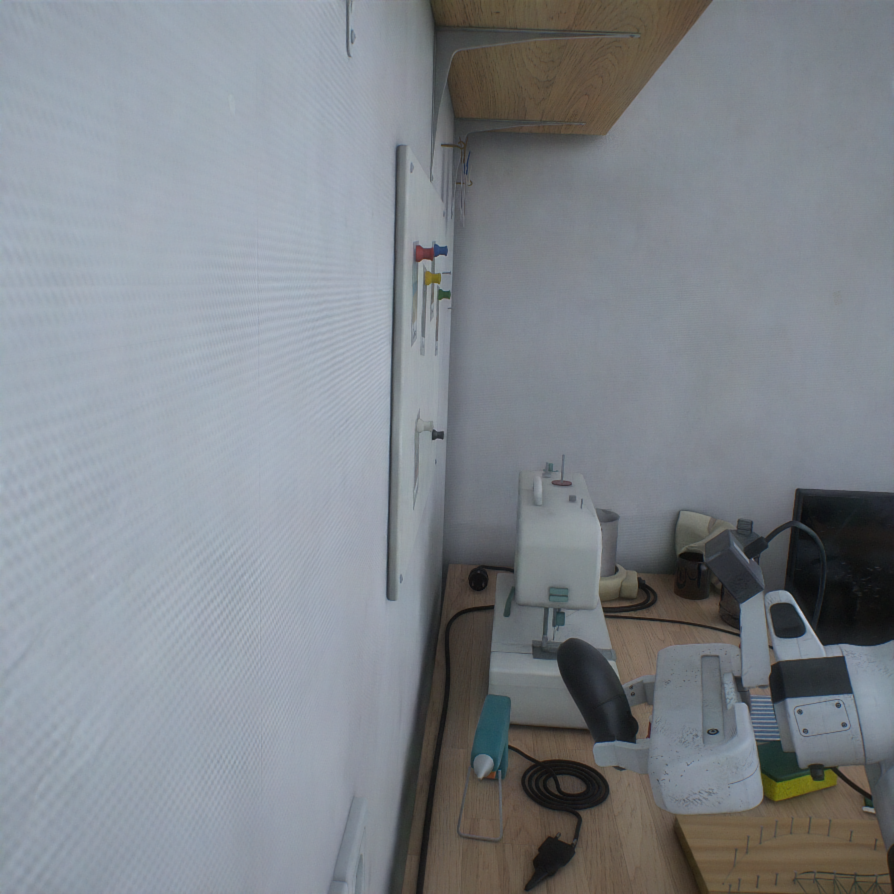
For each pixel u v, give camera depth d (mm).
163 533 201
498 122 1499
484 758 894
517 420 1742
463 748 1083
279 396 309
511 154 1644
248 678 283
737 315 1682
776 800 986
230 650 260
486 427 1748
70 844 160
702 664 738
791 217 1643
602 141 1632
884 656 630
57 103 144
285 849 353
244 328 260
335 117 392
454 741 1099
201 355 222
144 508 189
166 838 212
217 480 240
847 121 1606
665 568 1787
